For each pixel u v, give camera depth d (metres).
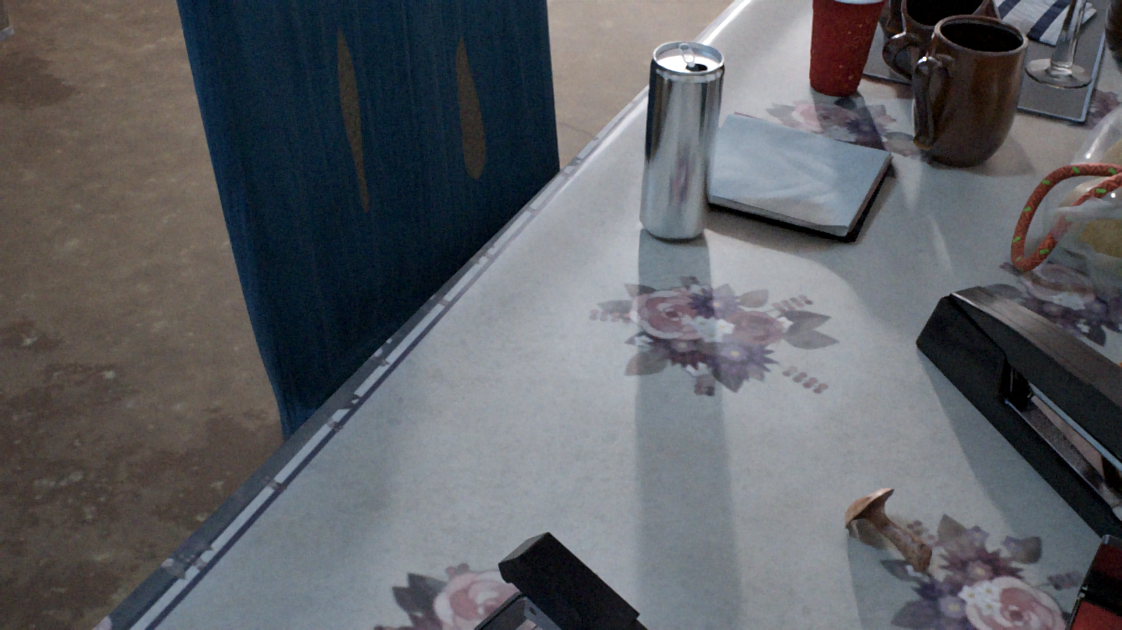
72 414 2.043
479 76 1.448
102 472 1.941
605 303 0.984
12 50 3.072
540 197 1.080
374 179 1.361
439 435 0.860
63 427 2.019
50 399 2.071
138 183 2.603
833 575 0.772
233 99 1.166
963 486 0.835
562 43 3.173
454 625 0.734
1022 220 1.054
